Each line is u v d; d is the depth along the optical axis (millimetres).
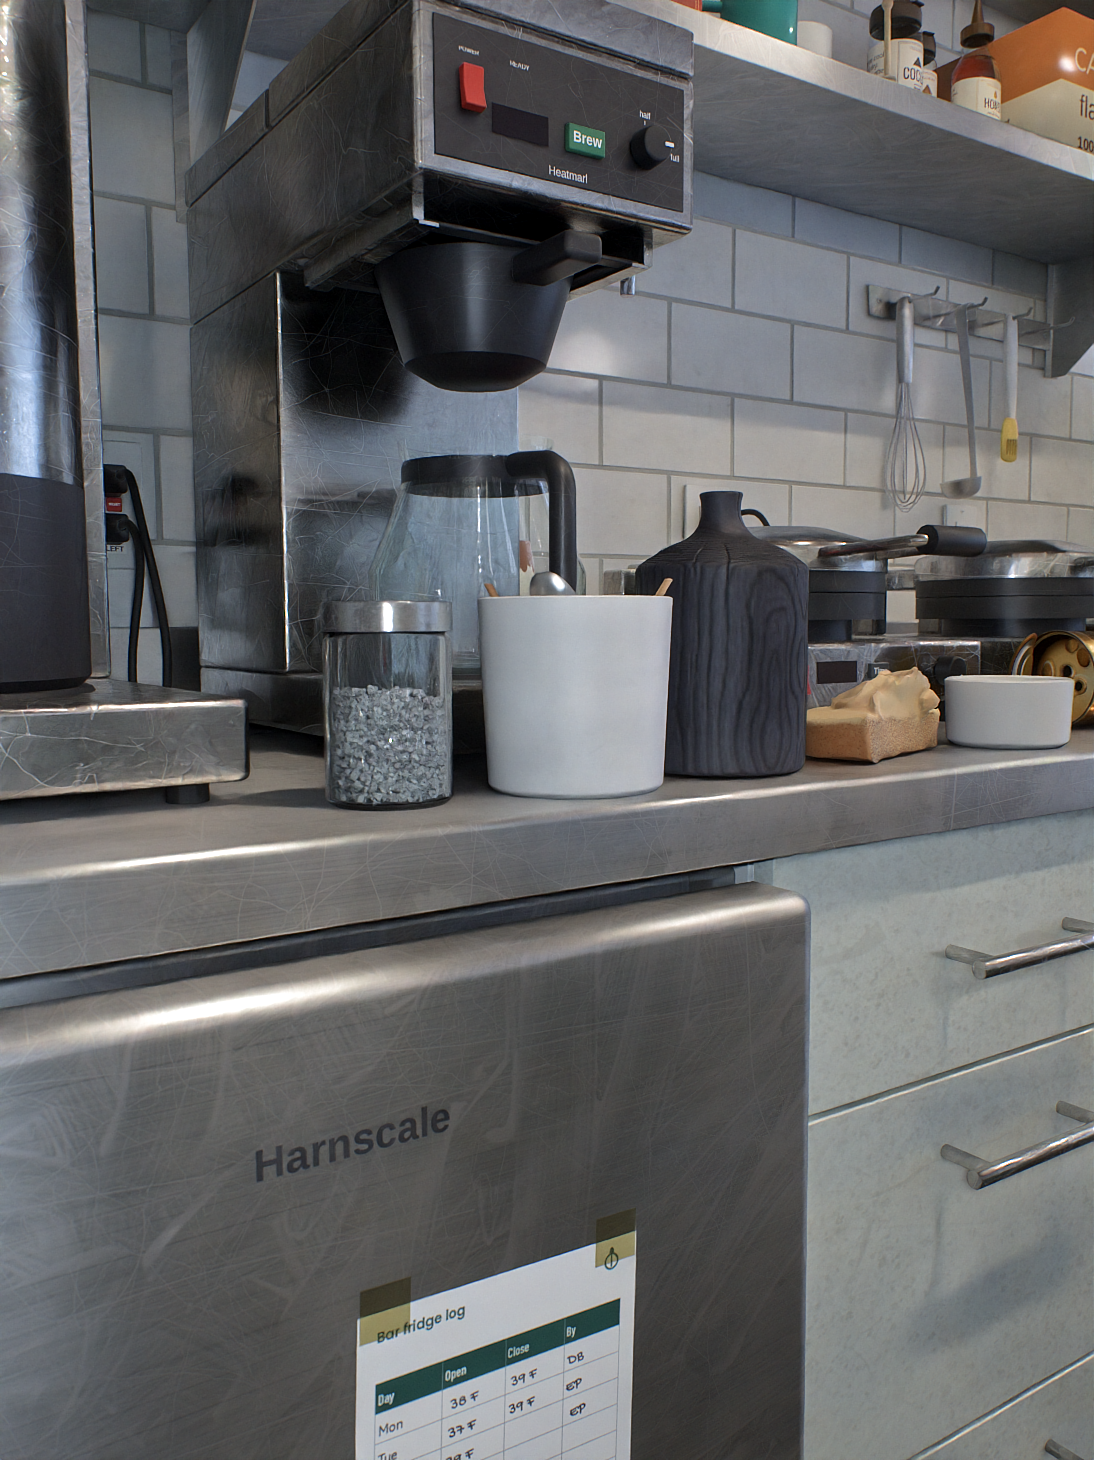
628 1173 587
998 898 810
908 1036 768
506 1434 556
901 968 759
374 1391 515
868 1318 765
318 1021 489
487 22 703
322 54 781
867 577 1049
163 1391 464
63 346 636
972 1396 833
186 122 1094
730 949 614
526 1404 561
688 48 786
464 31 694
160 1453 465
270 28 1080
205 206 986
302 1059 487
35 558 614
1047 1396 884
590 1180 574
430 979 519
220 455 987
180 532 1121
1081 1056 879
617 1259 585
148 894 476
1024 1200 851
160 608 970
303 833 528
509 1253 550
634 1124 587
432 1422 533
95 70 1053
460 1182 533
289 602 891
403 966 517
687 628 696
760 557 693
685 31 783
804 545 1017
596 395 1373
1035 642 1041
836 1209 741
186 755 593
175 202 1095
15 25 593
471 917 602
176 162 1091
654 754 643
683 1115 604
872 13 1381
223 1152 471
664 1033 593
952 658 1041
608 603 611
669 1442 614
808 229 1539
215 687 1029
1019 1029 834
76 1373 445
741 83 1196
